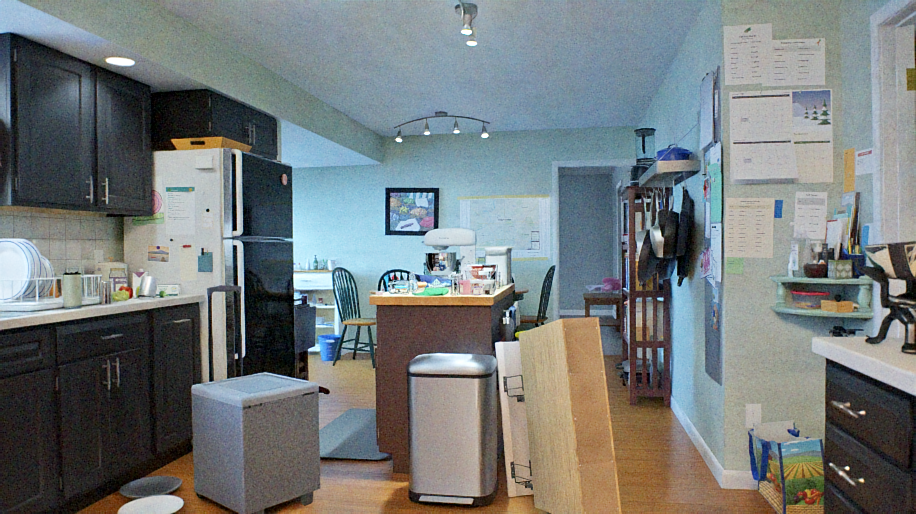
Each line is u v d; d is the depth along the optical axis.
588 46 3.991
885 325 1.432
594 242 10.904
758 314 2.929
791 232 2.897
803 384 2.898
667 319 4.520
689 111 3.770
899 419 1.189
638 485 3.022
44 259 2.765
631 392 4.574
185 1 3.171
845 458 1.423
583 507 2.166
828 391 1.522
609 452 2.235
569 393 2.249
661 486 3.002
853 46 2.715
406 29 3.649
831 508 1.499
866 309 2.563
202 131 3.712
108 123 3.253
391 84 4.860
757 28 2.905
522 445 2.965
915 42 2.474
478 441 2.794
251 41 3.807
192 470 3.295
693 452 3.495
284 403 2.735
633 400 4.573
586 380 2.277
